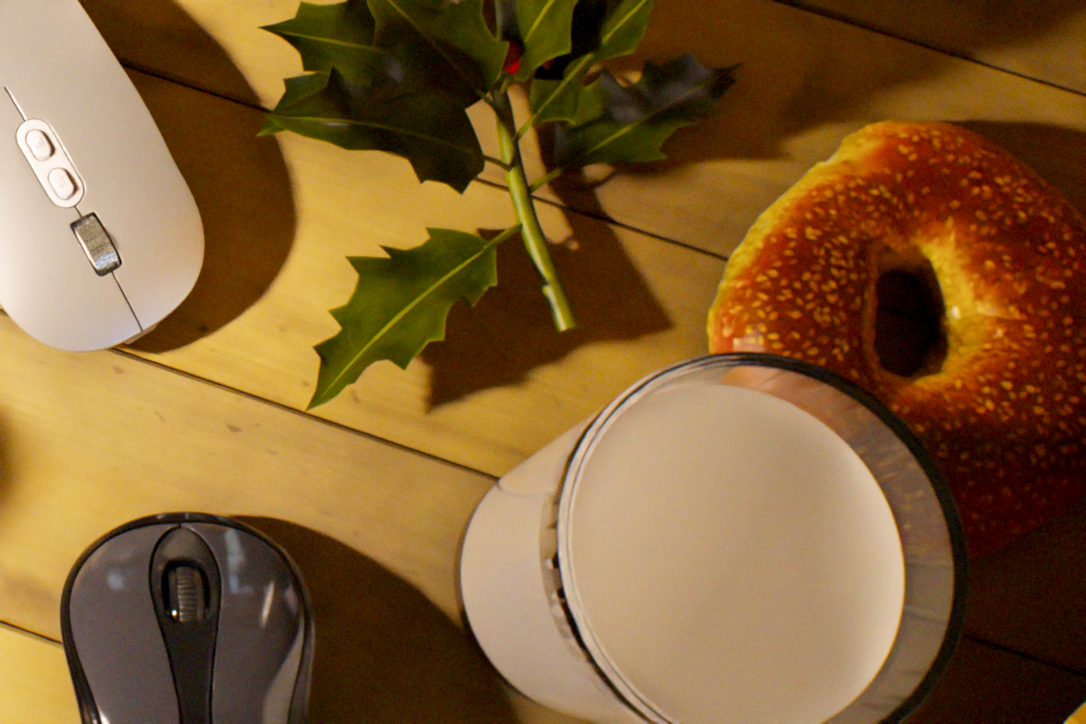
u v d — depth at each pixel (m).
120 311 0.422
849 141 0.437
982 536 0.397
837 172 0.426
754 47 0.454
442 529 0.423
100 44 0.436
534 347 0.434
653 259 0.439
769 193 0.443
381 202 0.445
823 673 0.317
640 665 0.318
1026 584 0.417
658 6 0.457
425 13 0.418
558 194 0.444
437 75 0.427
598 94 0.445
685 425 0.329
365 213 0.444
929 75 0.451
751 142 0.447
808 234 0.415
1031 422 0.397
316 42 0.431
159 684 0.380
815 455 0.327
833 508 0.324
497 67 0.429
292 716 0.379
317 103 0.414
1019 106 0.448
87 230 0.421
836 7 0.456
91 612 0.394
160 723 0.375
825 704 0.315
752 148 0.446
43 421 0.432
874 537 0.323
